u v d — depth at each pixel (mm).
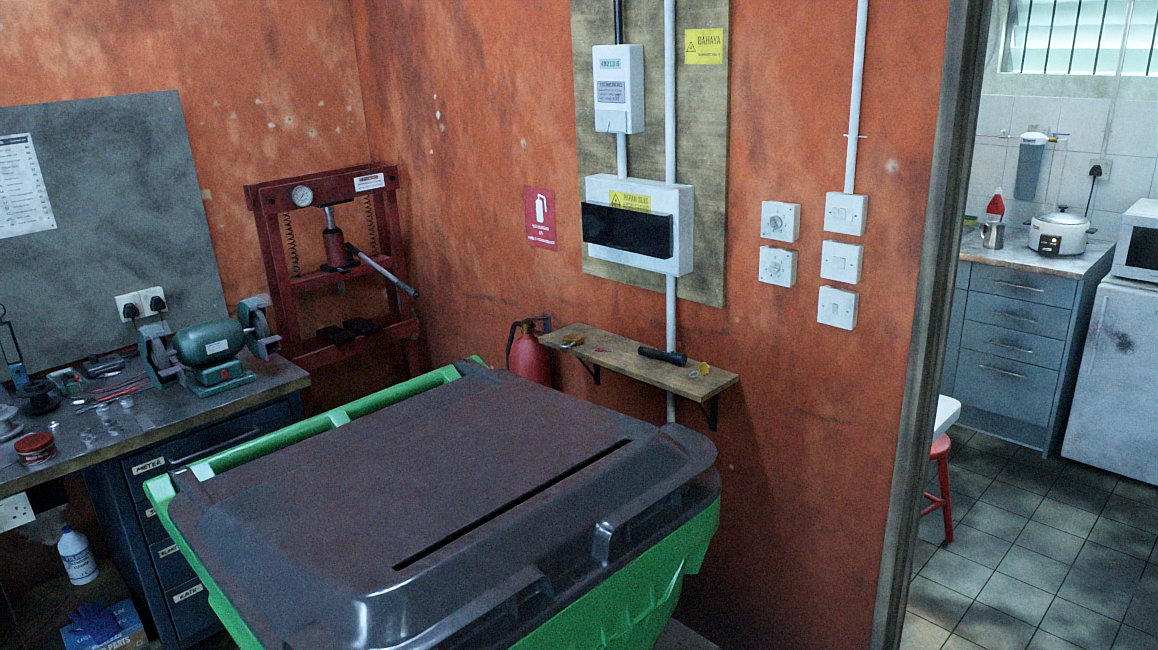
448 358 3070
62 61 2244
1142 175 3159
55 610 2394
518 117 2330
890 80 1489
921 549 2759
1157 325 2810
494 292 2698
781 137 1702
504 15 2241
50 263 2311
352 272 2809
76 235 2345
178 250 2575
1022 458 3285
